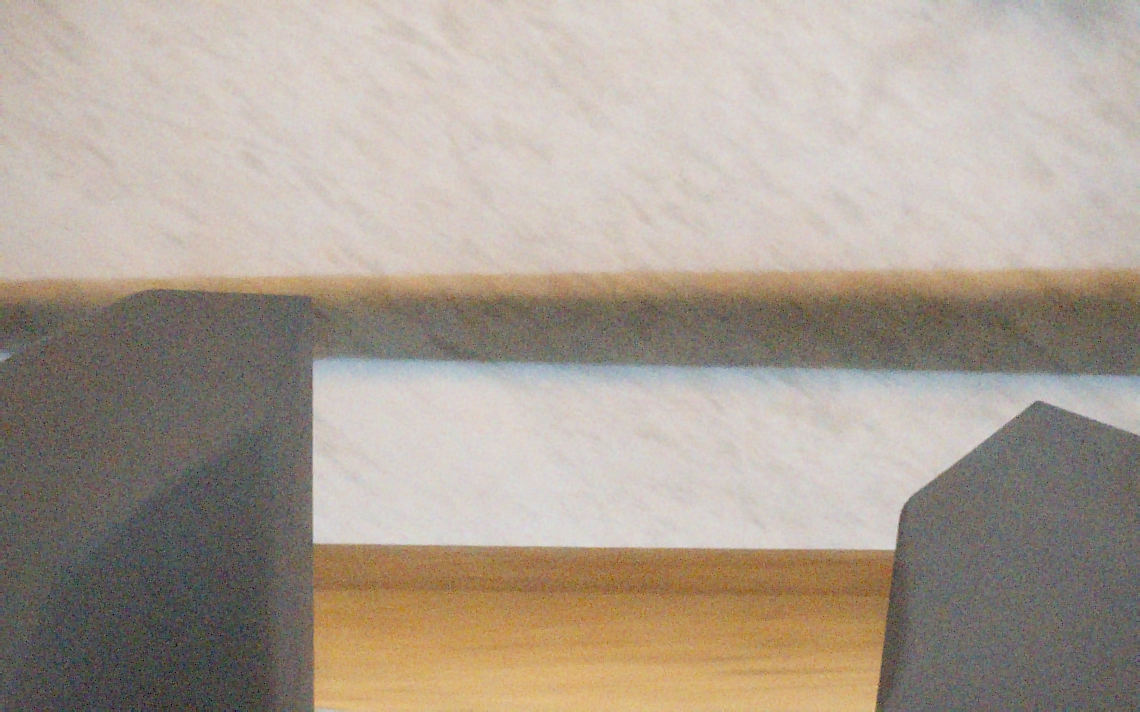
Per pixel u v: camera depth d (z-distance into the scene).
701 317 0.377
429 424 0.454
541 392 0.423
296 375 0.191
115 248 0.442
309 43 0.353
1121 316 0.329
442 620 0.371
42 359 0.184
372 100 0.360
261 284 0.431
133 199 0.422
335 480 0.497
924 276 0.341
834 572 0.331
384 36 0.343
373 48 0.347
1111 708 0.151
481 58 0.338
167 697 0.172
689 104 0.328
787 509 0.424
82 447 0.170
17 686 0.146
